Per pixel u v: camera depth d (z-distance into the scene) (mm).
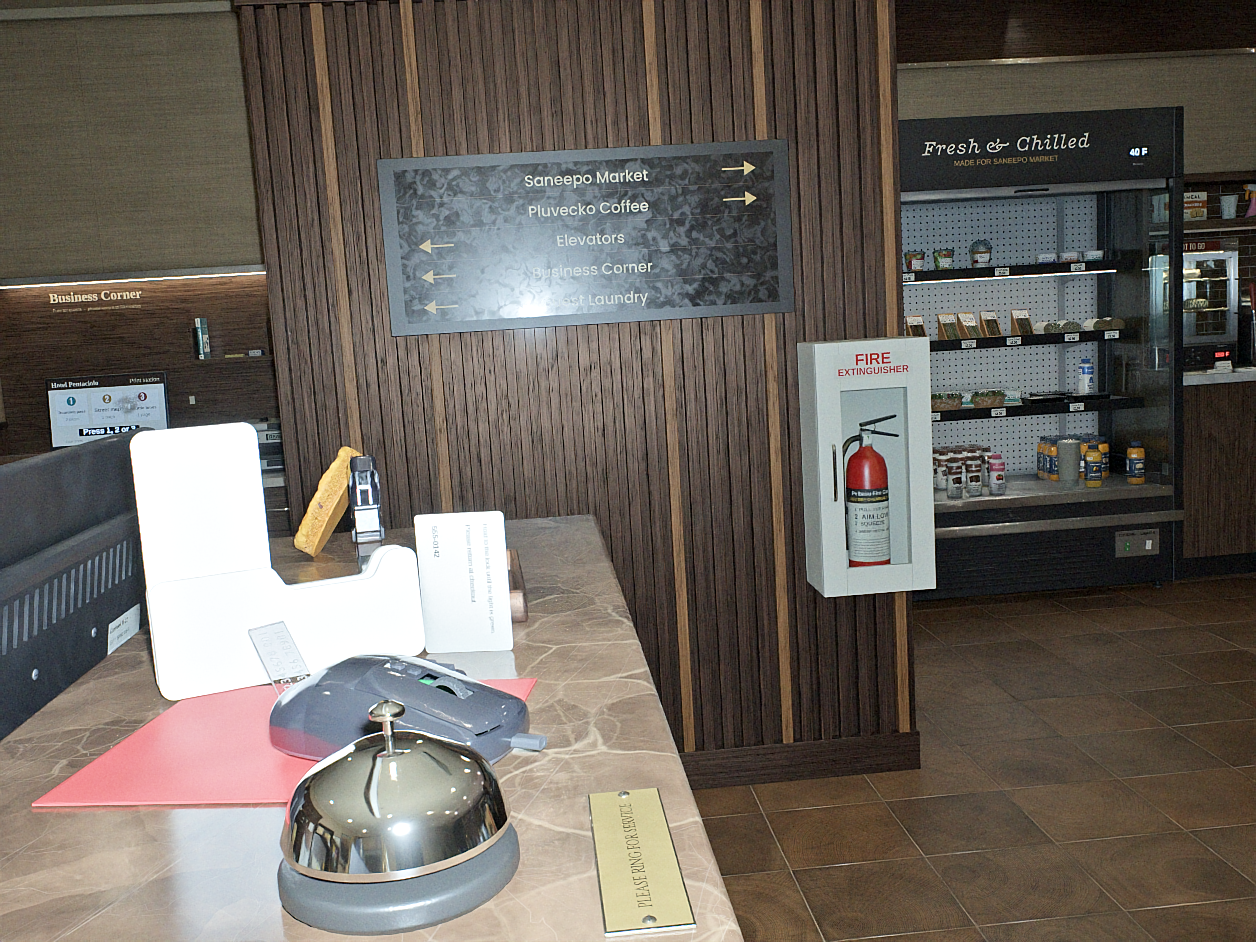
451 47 2889
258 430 4923
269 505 4686
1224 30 5427
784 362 3086
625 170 2947
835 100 3013
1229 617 4512
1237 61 5474
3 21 4989
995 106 5402
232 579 654
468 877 394
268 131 2905
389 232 2917
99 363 5186
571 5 2929
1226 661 3995
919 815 2951
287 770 529
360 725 515
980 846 2765
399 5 2894
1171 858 2651
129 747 572
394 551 695
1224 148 5521
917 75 5353
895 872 2665
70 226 5118
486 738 505
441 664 566
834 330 3062
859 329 3098
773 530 3118
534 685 637
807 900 2563
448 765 406
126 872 441
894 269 3055
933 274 5011
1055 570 4915
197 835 470
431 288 2942
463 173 2914
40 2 4899
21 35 5002
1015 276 5113
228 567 656
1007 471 5512
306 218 2939
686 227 2978
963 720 3591
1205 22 5415
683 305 3003
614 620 763
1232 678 3821
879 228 3068
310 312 2970
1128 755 3247
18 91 5029
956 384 5437
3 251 5107
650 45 2929
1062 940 2345
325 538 1056
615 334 3044
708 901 392
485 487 3035
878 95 3005
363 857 380
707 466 3109
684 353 3035
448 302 2950
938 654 4269
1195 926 2366
